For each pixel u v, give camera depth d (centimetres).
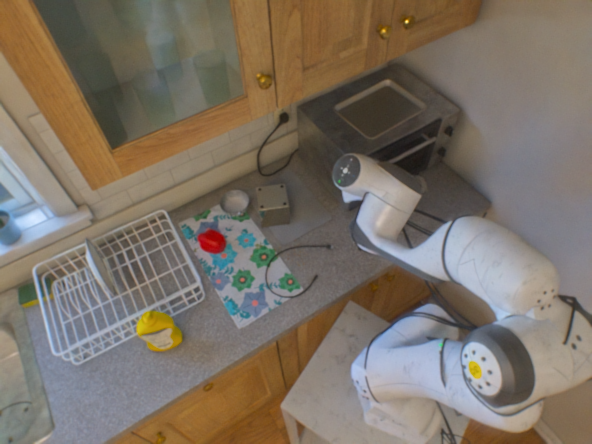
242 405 169.4
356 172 84.5
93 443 109.9
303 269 137.7
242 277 136.7
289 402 115.9
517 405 60.8
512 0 110.7
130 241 146.5
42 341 126.6
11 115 102.9
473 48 127.9
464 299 195.0
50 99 72.4
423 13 108.9
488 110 133.7
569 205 124.3
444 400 71.9
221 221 150.1
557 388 55.0
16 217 130.0
